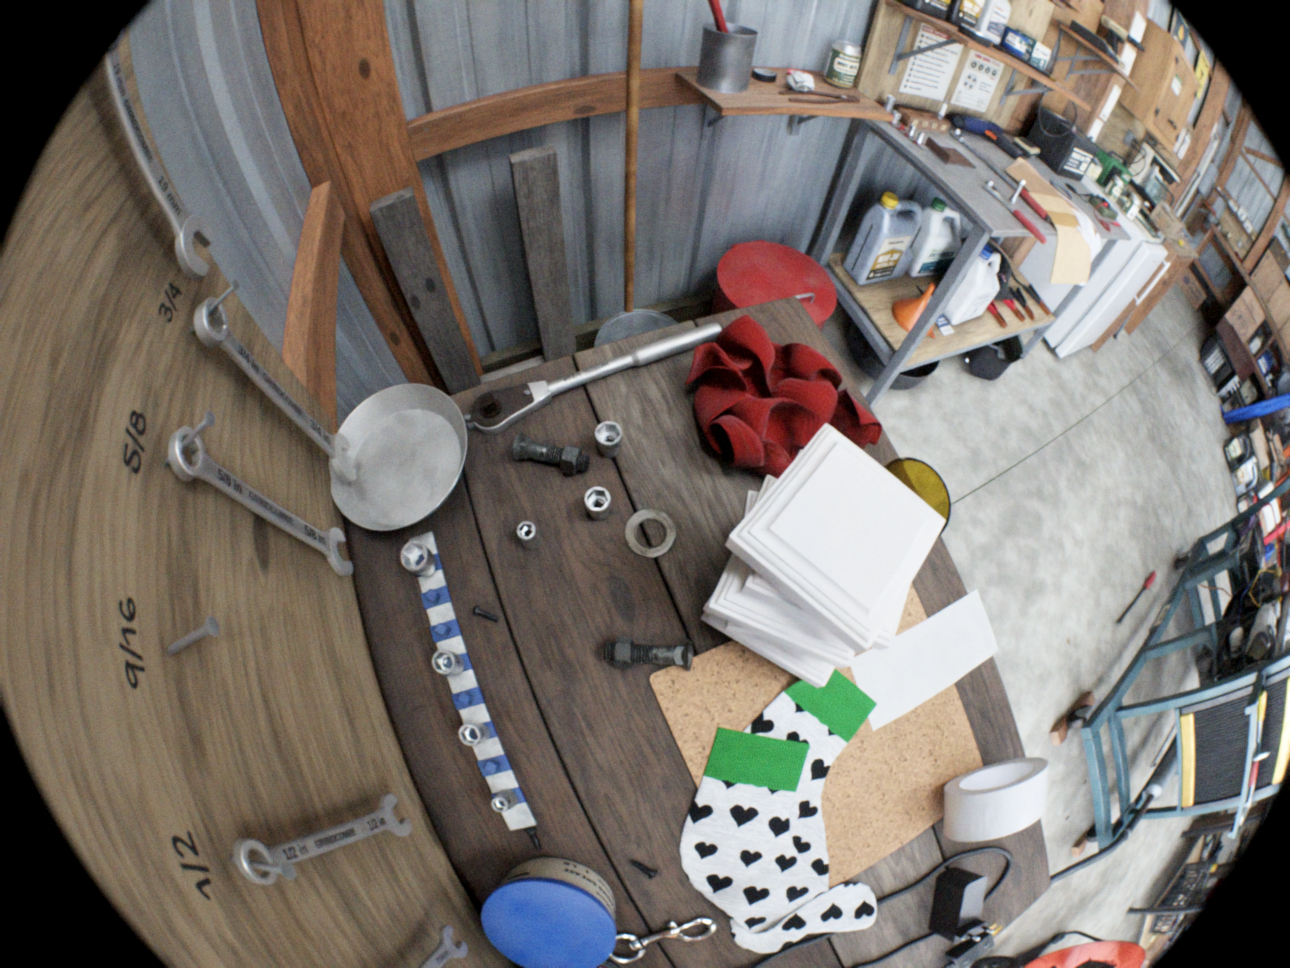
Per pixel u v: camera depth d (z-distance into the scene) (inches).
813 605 10.40
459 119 27.43
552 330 50.00
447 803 13.47
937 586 17.61
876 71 32.34
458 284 44.13
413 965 5.97
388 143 26.28
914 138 34.14
